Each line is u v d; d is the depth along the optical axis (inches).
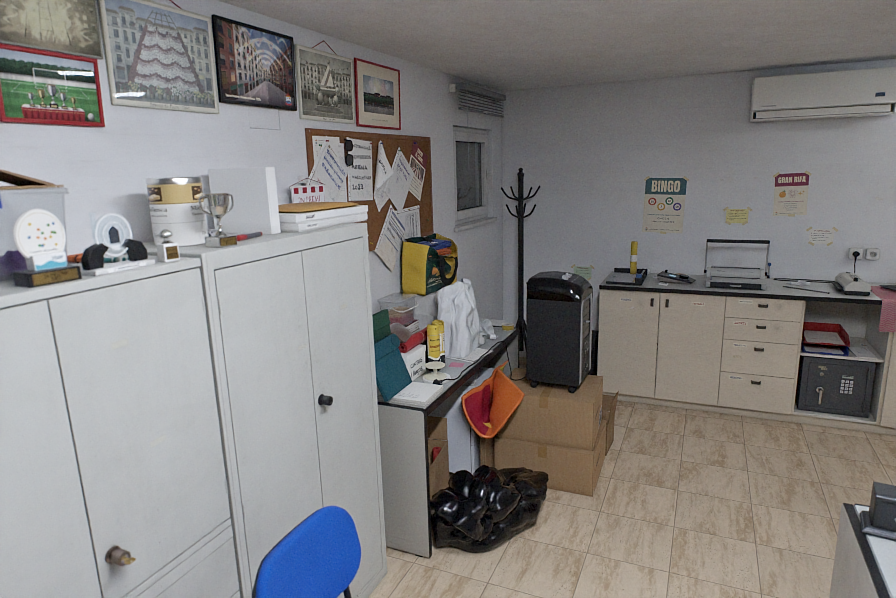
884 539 63.80
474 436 129.63
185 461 60.98
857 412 152.39
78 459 50.34
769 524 114.78
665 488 128.40
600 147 183.32
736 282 157.84
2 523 45.07
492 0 85.89
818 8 96.13
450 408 129.89
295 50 97.03
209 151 82.32
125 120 70.30
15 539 46.02
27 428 46.31
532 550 109.11
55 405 48.22
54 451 48.39
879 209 158.01
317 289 79.89
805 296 148.28
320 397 81.87
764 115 158.01
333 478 86.46
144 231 73.65
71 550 50.28
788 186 165.29
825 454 140.98
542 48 122.94
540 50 125.06
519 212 187.27
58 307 47.92
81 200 66.01
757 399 158.91
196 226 67.99
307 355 78.80
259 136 91.17
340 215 87.83
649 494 126.27
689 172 174.71
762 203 168.80
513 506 109.62
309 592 64.87
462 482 111.65
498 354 153.24
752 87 162.45
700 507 121.03
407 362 112.80
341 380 86.72
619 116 179.17
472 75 157.17
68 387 49.12
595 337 185.60
